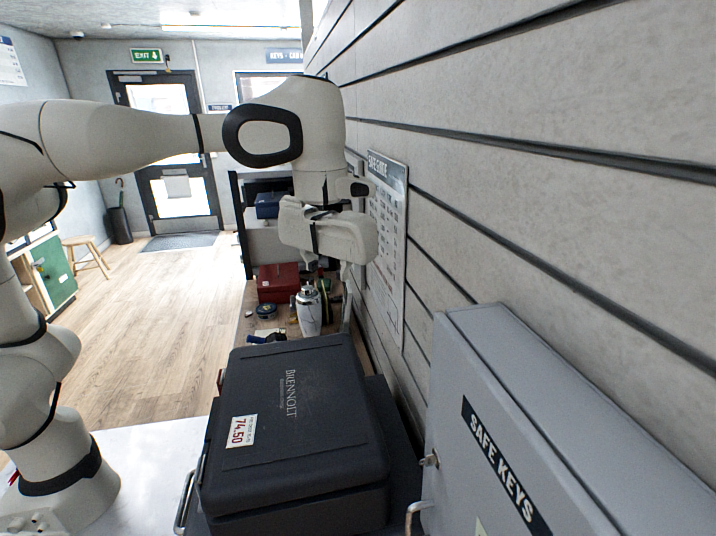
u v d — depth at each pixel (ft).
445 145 1.618
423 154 1.886
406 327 2.535
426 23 1.681
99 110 1.557
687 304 0.676
